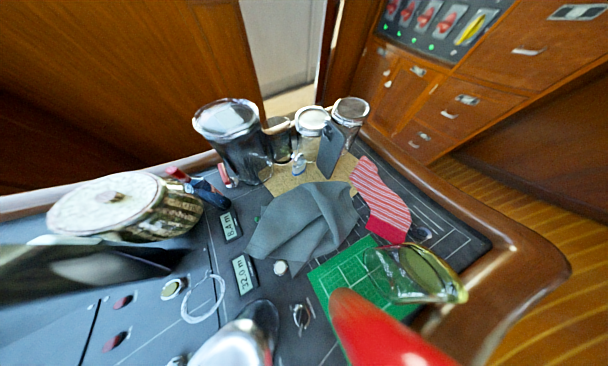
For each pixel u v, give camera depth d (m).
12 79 0.908
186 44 0.946
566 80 0.864
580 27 0.825
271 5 1.603
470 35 1.008
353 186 0.371
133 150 1.251
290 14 1.706
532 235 0.297
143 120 1.124
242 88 1.206
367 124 0.451
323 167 0.365
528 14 0.879
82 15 0.825
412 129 1.334
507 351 0.947
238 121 0.250
